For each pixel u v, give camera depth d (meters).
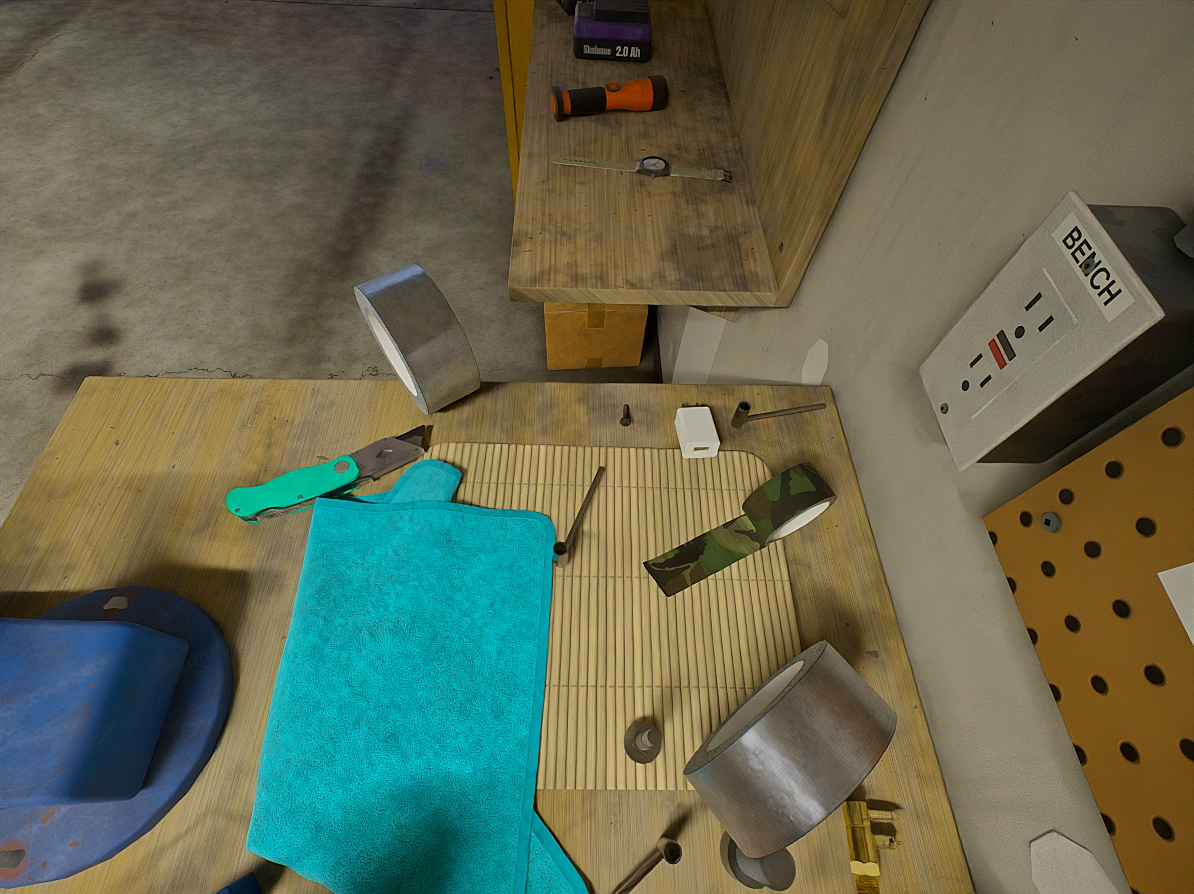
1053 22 0.283
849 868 0.333
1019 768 0.302
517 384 0.503
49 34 2.479
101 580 0.397
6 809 0.309
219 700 0.351
